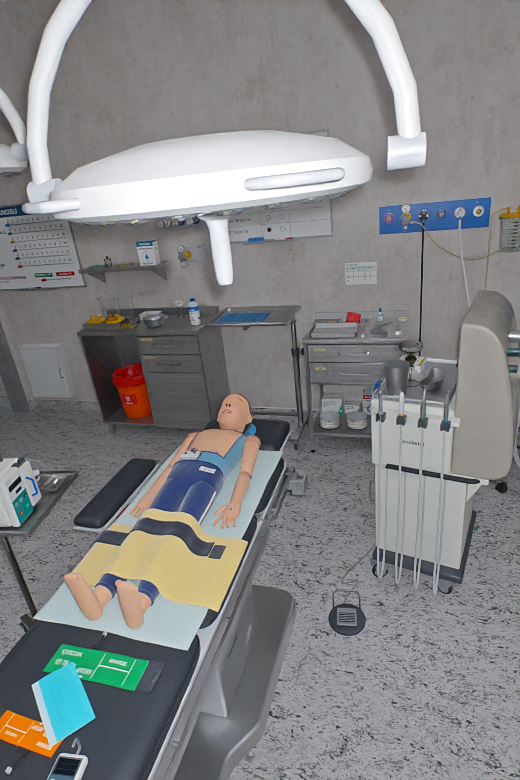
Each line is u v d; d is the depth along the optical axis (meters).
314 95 2.944
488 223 2.958
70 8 0.756
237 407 2.052
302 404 3.875
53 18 0.767
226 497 1.747
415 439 1.941
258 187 0.585
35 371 4.447
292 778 1.623
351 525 2.724
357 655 2.002
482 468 1.848
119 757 0.989
